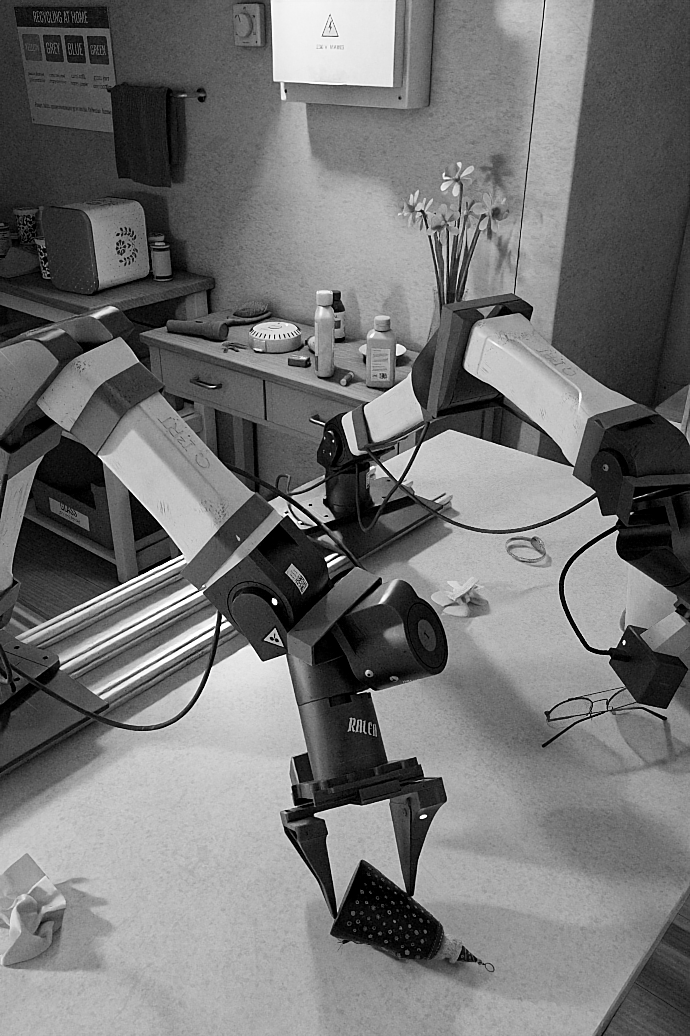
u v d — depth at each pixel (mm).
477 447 1532
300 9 1864
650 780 849
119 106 2364
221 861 763
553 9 1656
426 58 1826
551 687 968
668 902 731
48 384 619
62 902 718
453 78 1827
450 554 1215
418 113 1905
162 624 1052
